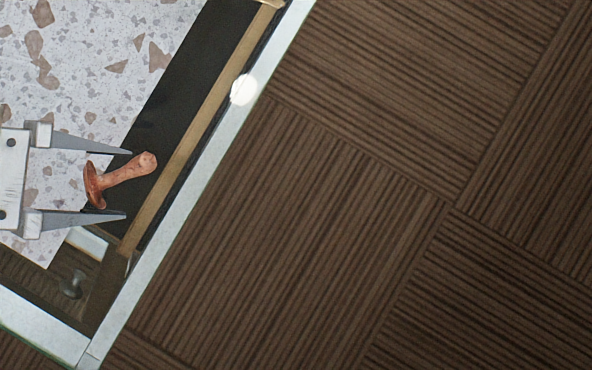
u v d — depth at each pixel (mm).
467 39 1804
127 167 586
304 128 1800
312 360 1782
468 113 1798
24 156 539
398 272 1787
